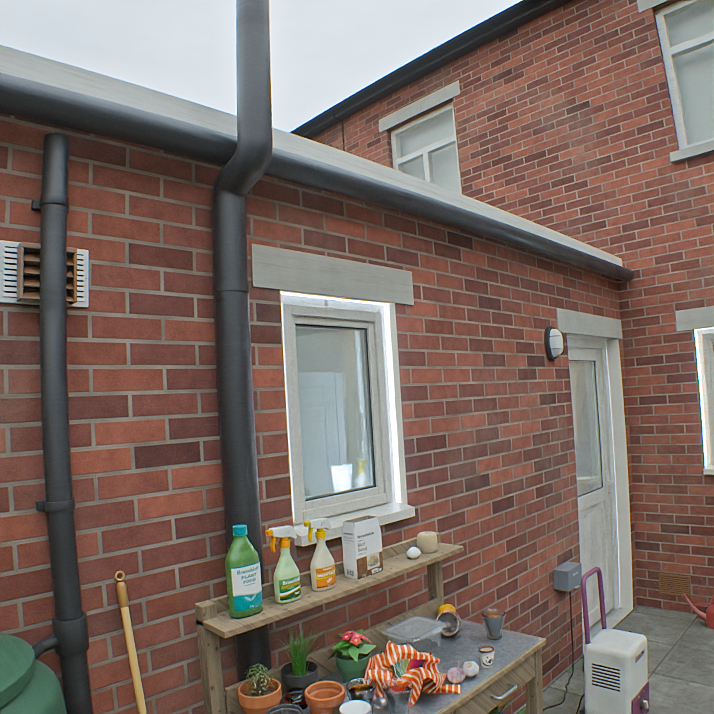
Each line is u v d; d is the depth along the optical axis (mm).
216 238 1752
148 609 1570
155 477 1631
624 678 2430
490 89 5133
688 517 3939
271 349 1969
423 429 2505
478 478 2771
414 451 2451
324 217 2195
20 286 1360
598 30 4362
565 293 3642
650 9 4049
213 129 1794
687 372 3961
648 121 4114
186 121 1725
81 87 1487
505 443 2969
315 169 1969
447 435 2623
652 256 4134
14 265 1387
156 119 1548
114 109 1457
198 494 1724
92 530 1484
